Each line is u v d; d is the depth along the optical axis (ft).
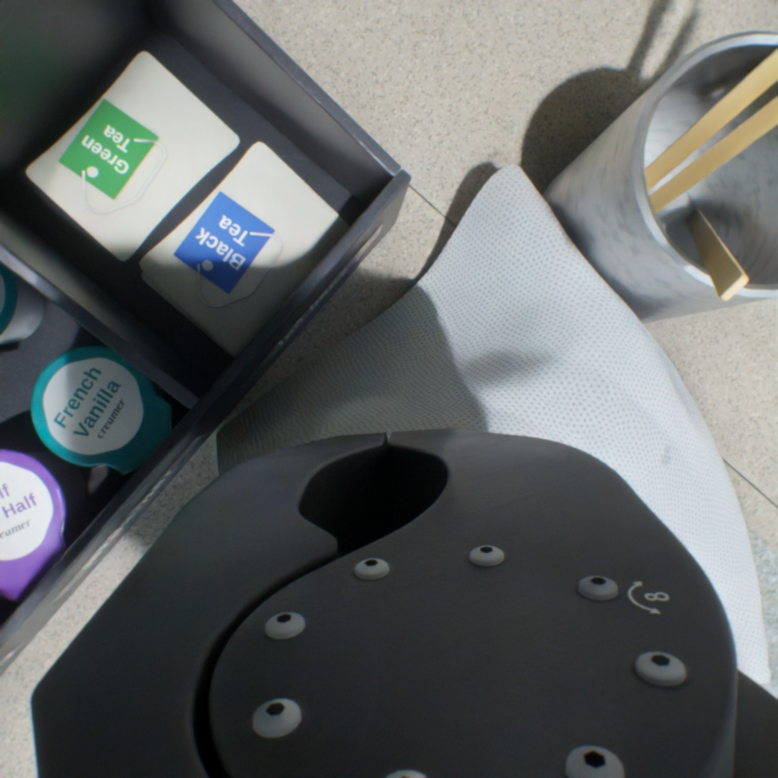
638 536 0.249
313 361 0.781
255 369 0.669
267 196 0.740
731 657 0.180
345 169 0.712
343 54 0.793
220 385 0.611
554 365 0.617
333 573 0.241
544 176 0.808
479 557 0.239
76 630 0.778
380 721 0.167
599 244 0.622
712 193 0.765
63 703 0.184
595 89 0.812
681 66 0.528
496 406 0.596
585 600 0.211
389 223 0.739
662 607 0.205
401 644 0.197
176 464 0.693
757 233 0.695
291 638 0.204
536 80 0.807
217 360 0.773
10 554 0.658
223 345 0.743
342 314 0.795
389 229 0.787
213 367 0.773
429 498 0.386
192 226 0.736
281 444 0.615
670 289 0.581
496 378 0.629
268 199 0.739
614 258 0.611
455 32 0.801
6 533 0.657
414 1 0.798
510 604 0.213
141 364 0.596
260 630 0.210
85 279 0.738
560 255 0.650
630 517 0.265
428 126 0.800
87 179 0.744
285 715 0.168
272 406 0.739
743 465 0.825
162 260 0.737
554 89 0.809
